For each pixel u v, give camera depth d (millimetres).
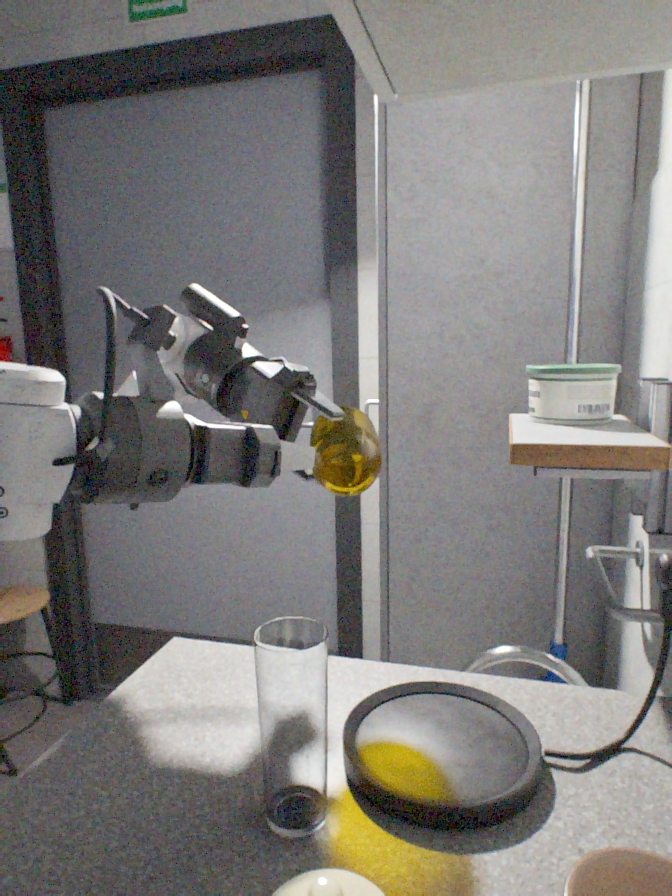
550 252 1083
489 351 1139
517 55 496
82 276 2036
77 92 1881
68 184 1990
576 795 510
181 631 2178
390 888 426
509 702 644
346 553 1866
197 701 657
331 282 1733
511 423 818
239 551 2060
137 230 1954
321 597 2009
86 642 2262
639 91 1006
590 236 1062
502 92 1059
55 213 2021
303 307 1855
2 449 405
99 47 1804
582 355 1098
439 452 1197
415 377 1184
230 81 1789
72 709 2201
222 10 1692
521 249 1094
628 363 1013
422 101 1095
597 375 769
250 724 615
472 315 1136
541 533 1172
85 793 523
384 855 454
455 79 539
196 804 508
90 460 426
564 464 650
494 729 574
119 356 2051
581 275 965
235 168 1836
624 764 547
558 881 429
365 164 1663
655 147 896
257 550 2041
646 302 894
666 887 313
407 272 1154
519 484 1167
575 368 765
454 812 472
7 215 1980
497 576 1210
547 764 548
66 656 2228
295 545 2001
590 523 1145
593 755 549
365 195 1677
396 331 1178
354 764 520
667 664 729
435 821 475
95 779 540
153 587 2177
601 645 1179
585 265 1072
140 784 533
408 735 568
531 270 1096
